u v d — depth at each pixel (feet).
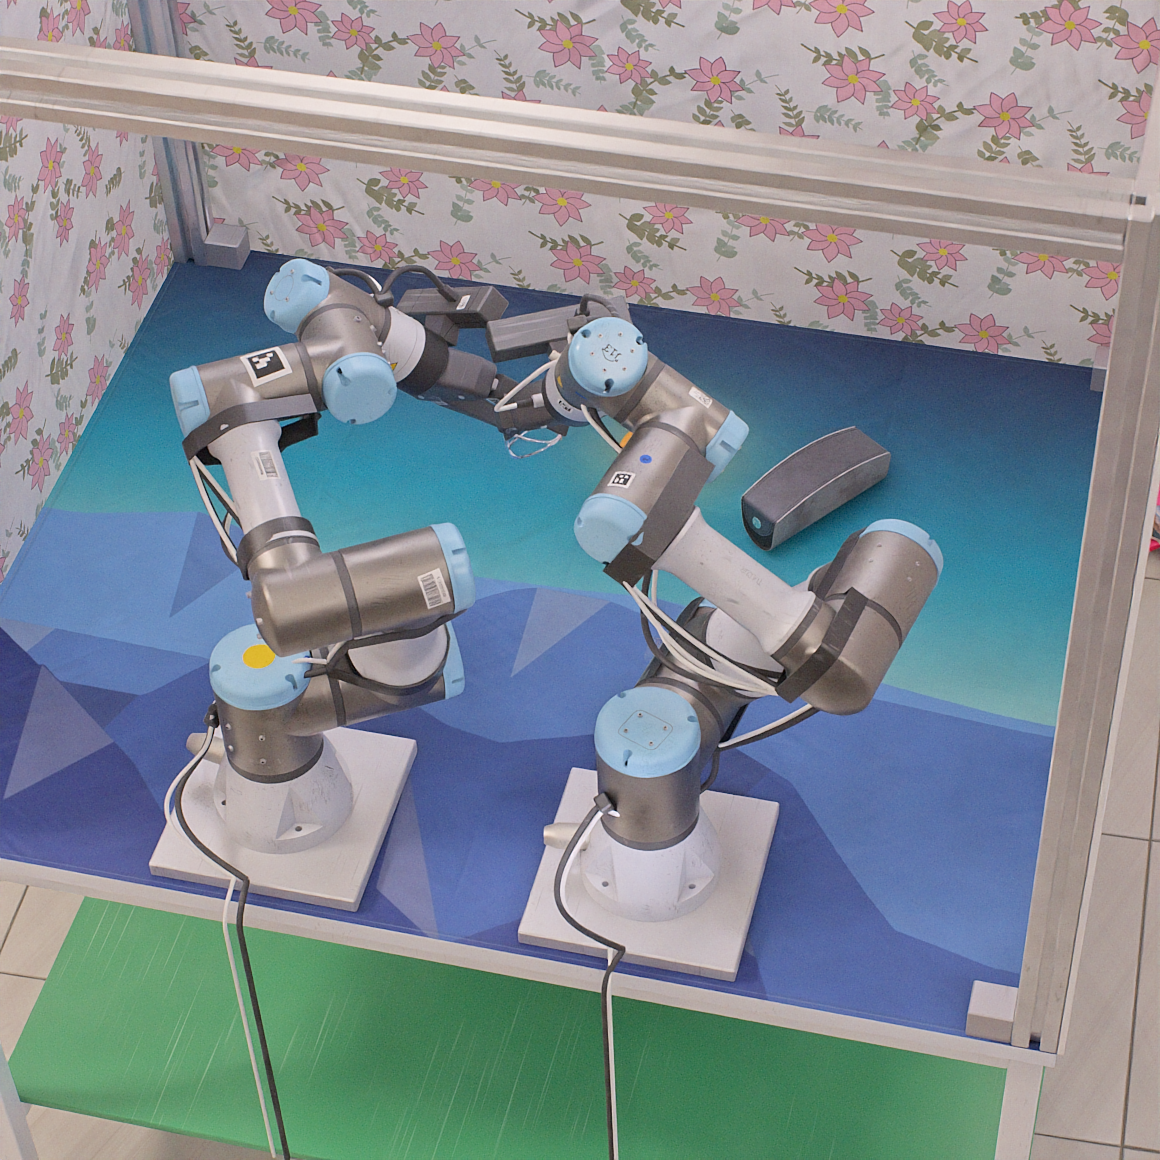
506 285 10.367
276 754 8.273
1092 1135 10.596
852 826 8.600
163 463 9.783
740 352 10.078
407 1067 10.016
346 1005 10.206
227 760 8.440
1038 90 9.156
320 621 7.459
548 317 8.039
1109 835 11.566
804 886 8.450
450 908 8.436
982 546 9.387
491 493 9.631
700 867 8.282
